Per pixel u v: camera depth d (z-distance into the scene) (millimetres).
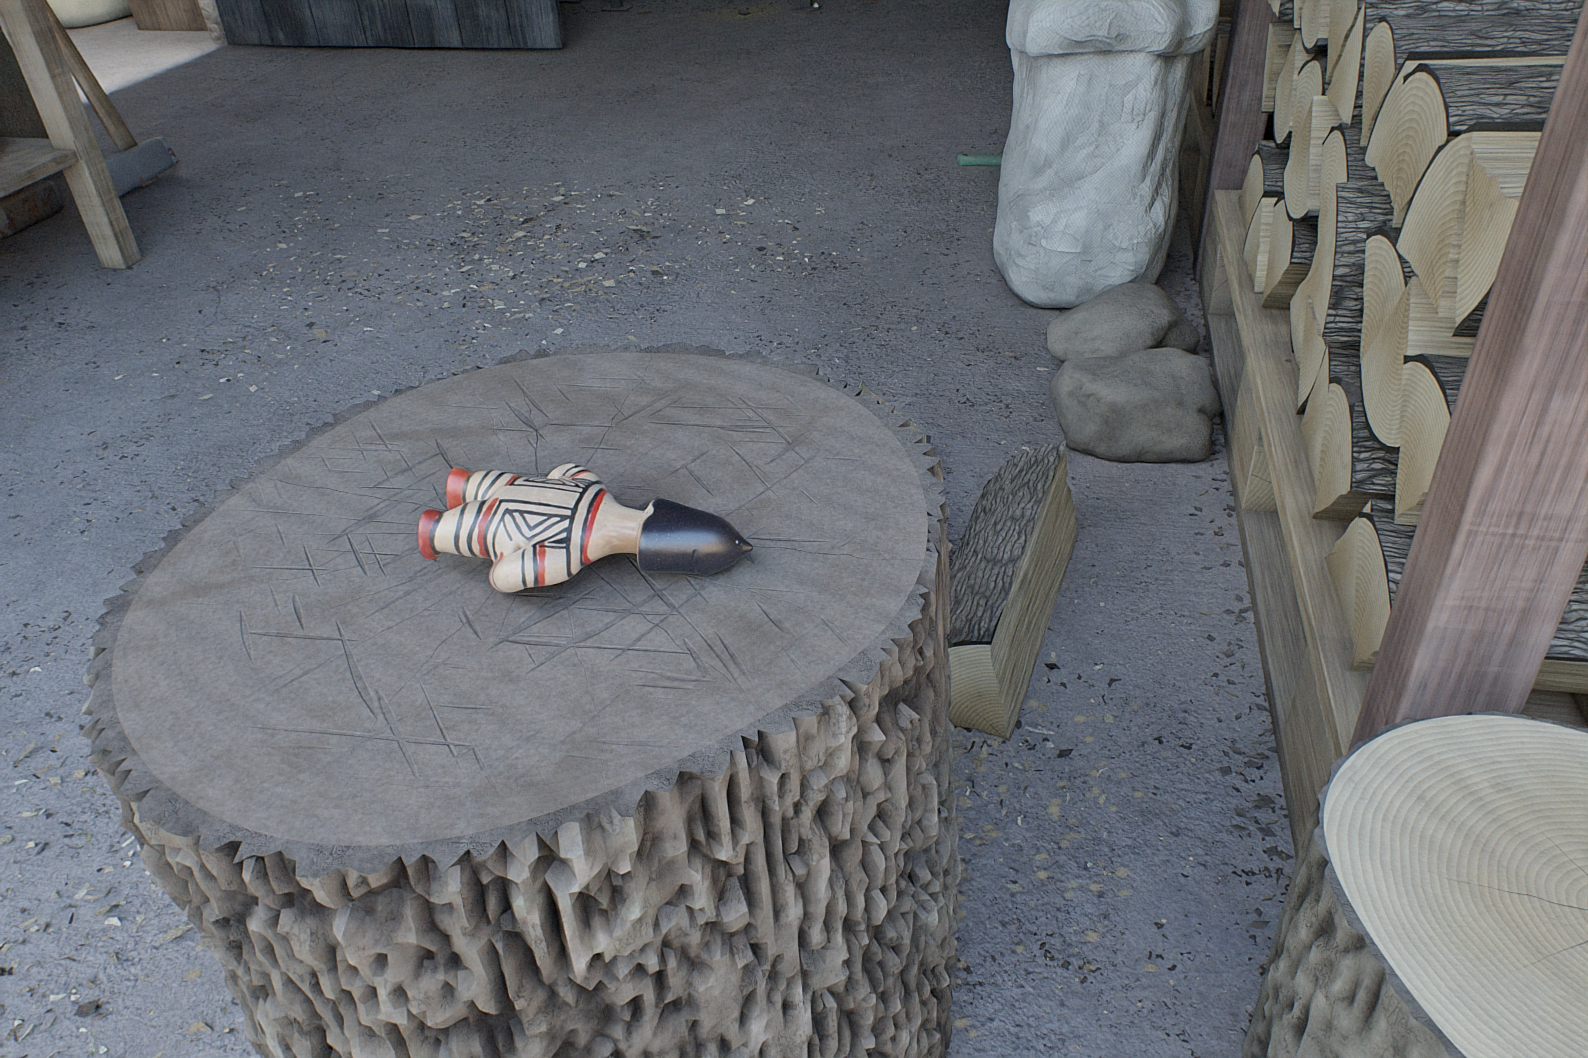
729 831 477
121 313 1851
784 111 2596
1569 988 447
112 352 1736
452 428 688
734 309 1763
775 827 497
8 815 1001
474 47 3163
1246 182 1585
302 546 596
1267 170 1417
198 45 3371
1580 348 539
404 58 3151
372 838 438
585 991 490
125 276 1975
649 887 469
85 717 1095
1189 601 1156
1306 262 1215
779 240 1980
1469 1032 433
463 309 1808
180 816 452
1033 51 1501
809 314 1737
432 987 464
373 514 617
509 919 457
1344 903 479
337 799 455
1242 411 1284
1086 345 1479
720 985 520
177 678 518
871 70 2841
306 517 618
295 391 1610
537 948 456
